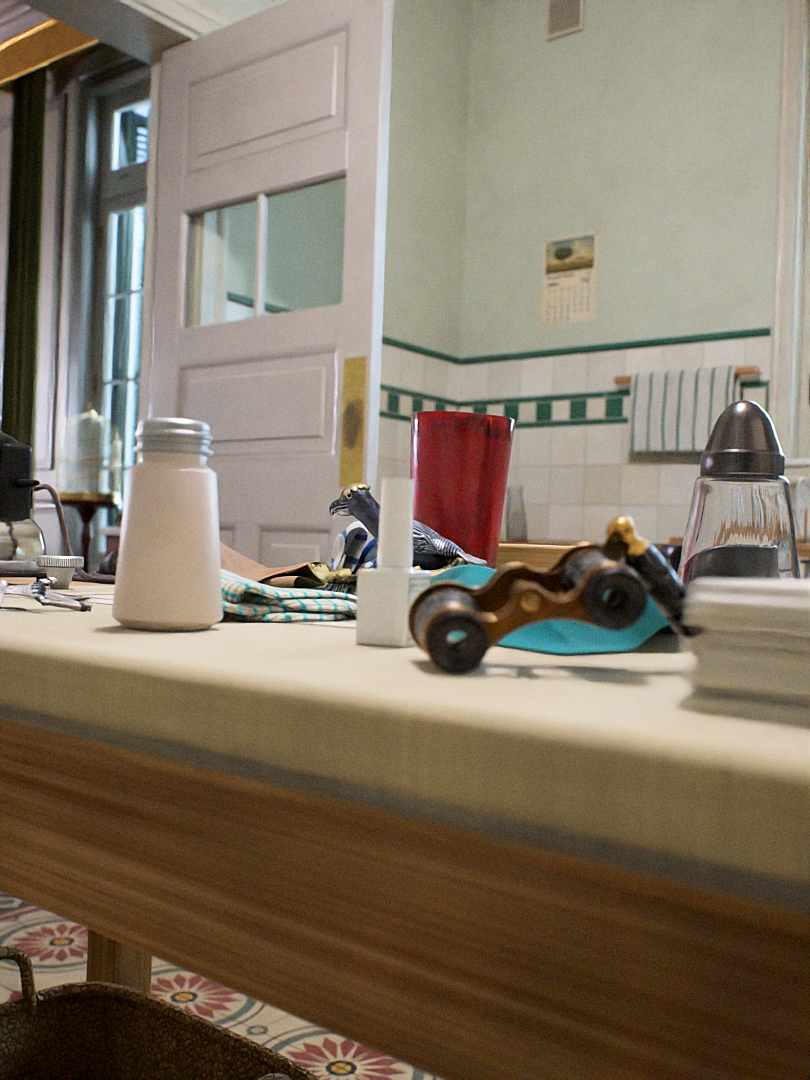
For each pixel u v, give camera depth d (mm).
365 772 334
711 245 3624
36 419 5739
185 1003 1940
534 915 387
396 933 427
